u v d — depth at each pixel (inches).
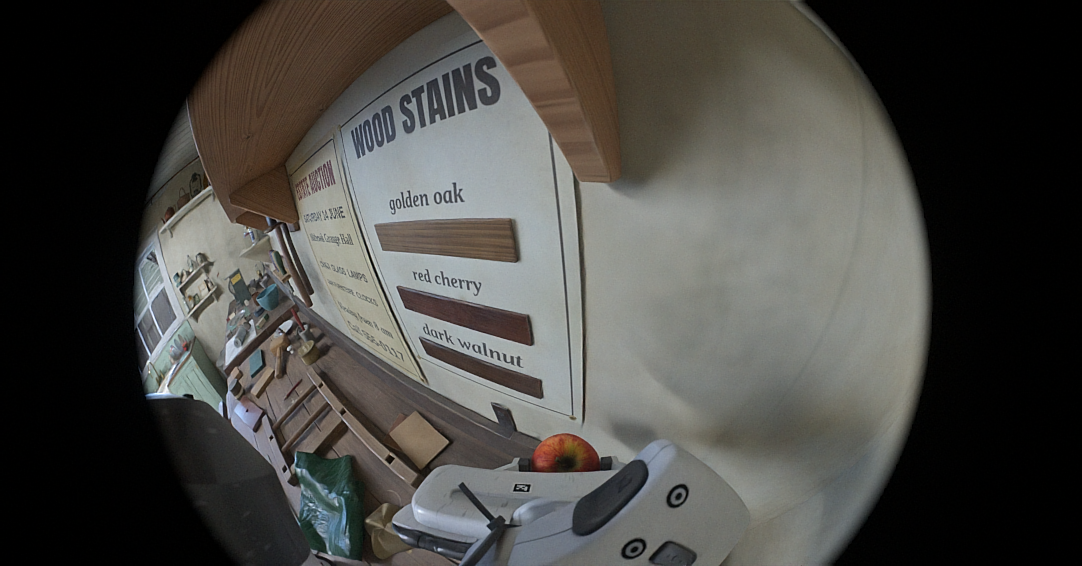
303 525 9.93
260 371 27.00
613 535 2.08
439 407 19.16
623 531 2.09
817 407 5.29
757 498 9.66
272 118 5.40
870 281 2.71
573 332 9.03
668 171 5.14
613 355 8.97
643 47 3.63
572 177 6.19
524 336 10.03
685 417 8.92
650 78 4.05
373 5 2.53
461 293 10.77
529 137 6.05
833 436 5.00
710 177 4.69
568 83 2.63
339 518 11.58
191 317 37.90
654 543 1.99
